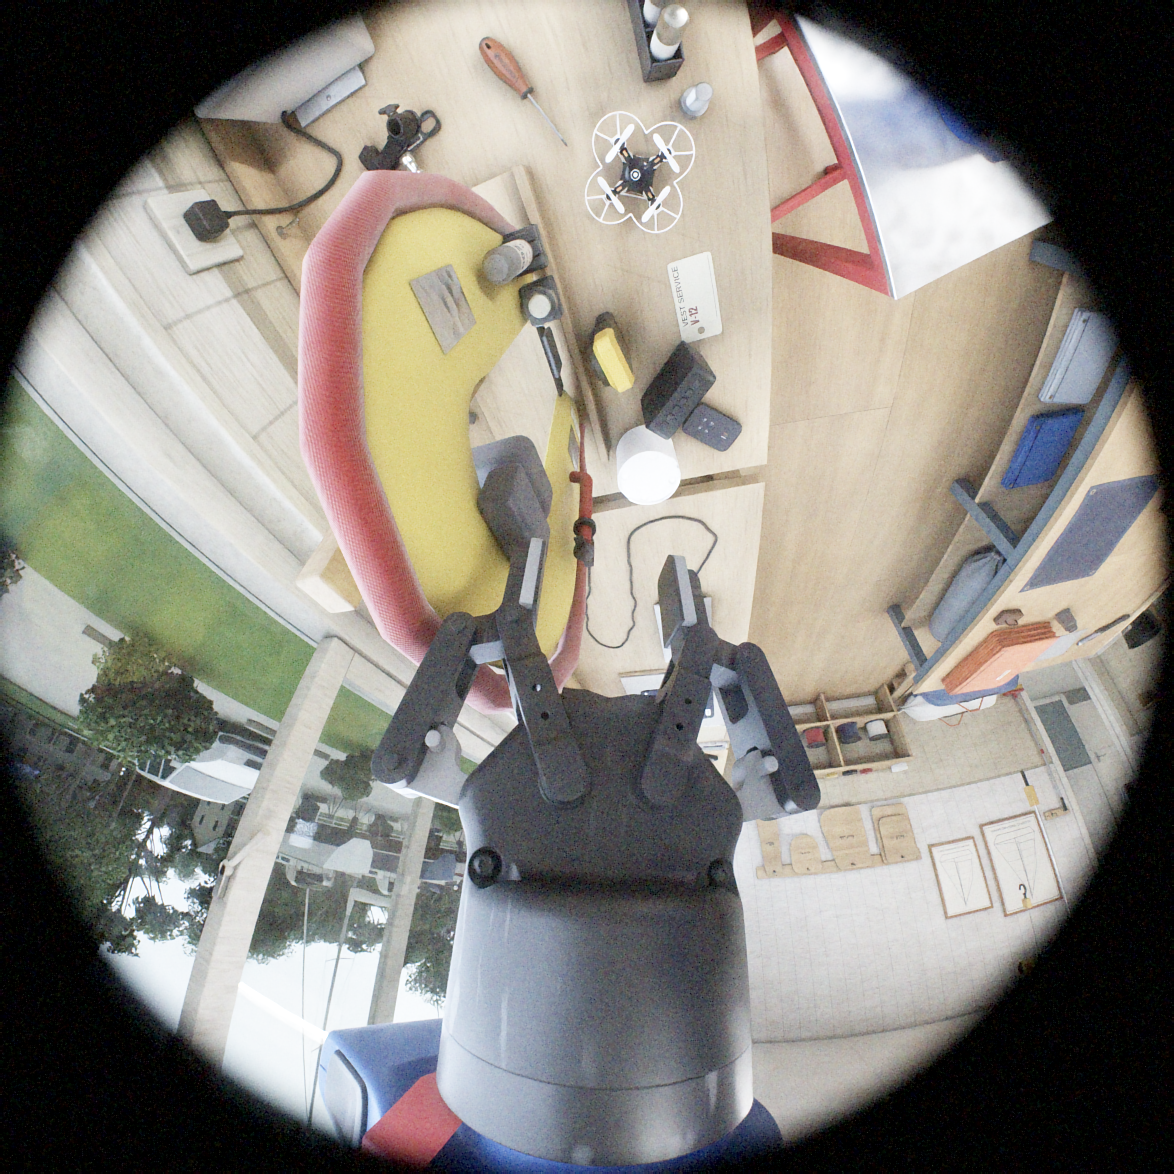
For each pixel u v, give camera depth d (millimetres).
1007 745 2629
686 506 731
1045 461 1116
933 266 348
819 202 847
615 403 581
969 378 1147
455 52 254
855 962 2146
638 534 797
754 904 2689
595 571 898
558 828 90
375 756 95
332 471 113
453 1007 59
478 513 210
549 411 580
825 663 2939
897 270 364
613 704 114
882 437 1411
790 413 1391
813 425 1417
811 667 3000
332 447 110
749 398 554
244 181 293
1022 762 2483
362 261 120
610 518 768
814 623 2497
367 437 136
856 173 302
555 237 409
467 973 61
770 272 416
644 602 981
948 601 1777
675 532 786
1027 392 979
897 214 316
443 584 169
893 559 1960
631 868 85
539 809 93
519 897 66
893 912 2266
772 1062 1687
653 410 501
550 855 86
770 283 426
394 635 138
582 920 59
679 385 450
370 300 139
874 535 1836
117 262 198
